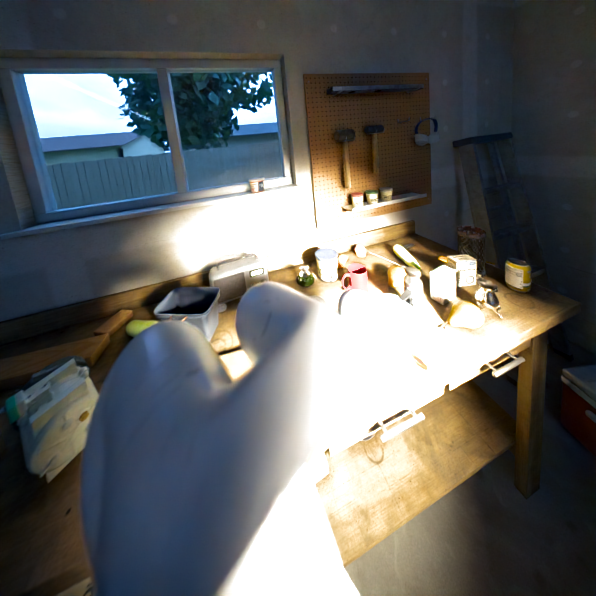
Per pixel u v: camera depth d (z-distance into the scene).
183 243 0.948
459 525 0.766
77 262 0.842
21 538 0.356
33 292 0.811
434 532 0.757
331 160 1.093
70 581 0.325
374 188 1.184
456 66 1.303
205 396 0.123
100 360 0.671
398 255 1.030
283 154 1.105
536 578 0.663
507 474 0.865
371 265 1.017
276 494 0.117
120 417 0.131
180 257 0.950
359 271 0.892
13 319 0.790
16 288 0.795
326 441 0.441
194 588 0.087
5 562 0.335
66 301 0.844
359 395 0.503
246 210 1.015
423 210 1.332
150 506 0.089
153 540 0.084
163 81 0.923
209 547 0.092
